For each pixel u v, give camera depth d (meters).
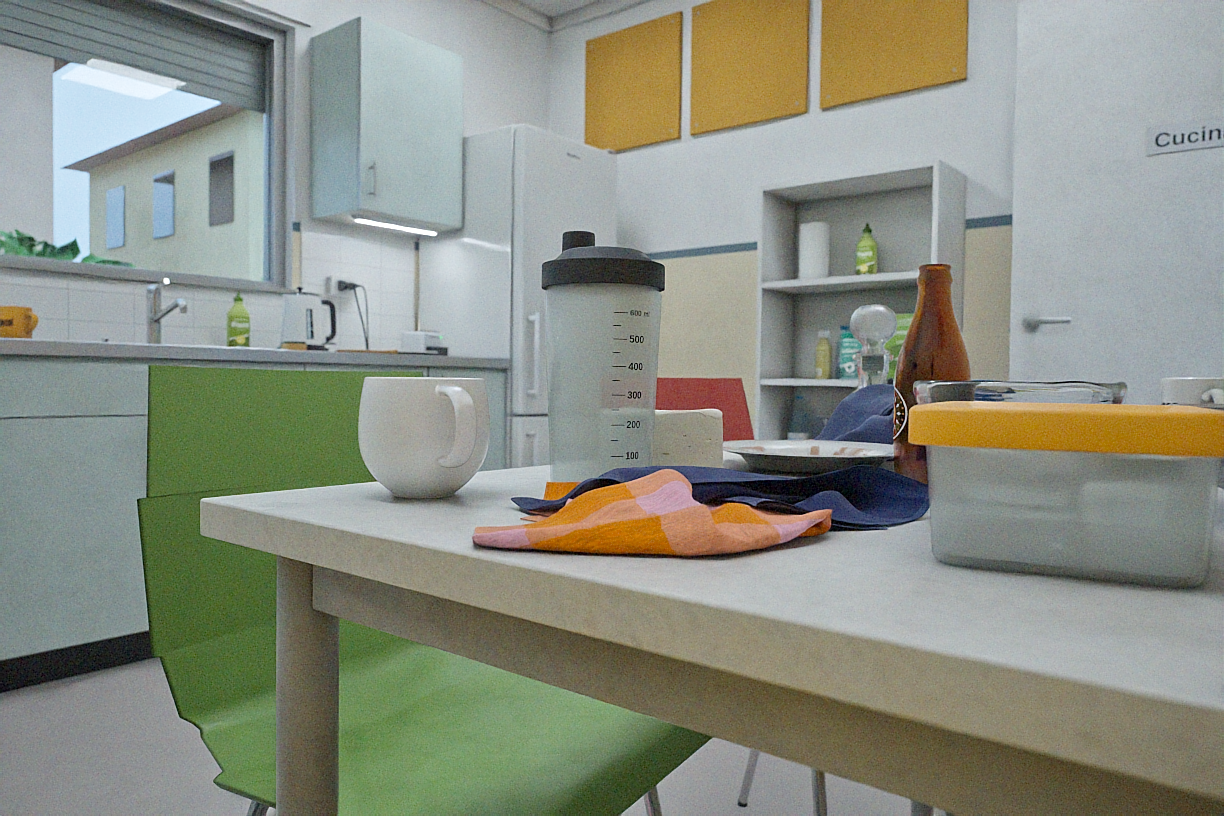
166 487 0.859
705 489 0.502
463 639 0.466
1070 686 0.242
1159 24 2.557
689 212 3.957
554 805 0.740
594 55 4.276
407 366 3.106
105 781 1.741
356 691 0.989
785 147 3.644
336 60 3.321
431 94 3.480
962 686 0.260
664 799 1.696
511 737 0.897
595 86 4.274
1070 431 0.353
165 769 1.798
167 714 2.091
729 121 3.788
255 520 0.525
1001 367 3.107
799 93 3.573
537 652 0.430
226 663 0.887
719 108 3.820
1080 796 0.276
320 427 1.043
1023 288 2.791
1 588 2.160
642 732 0.893
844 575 0.364
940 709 0.265
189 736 1.964
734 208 3.806
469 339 3.631
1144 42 2.581
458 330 3.675
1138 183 2.594
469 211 3.622
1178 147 2.530
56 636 2.258
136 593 2.409
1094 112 2.663
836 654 0.286
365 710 0.960
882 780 0.318
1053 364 2.741
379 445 0.563
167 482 0.861
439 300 3.752
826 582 0.351
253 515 0.527
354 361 2.911
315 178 3.422
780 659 0.299
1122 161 2.619
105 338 2.768
